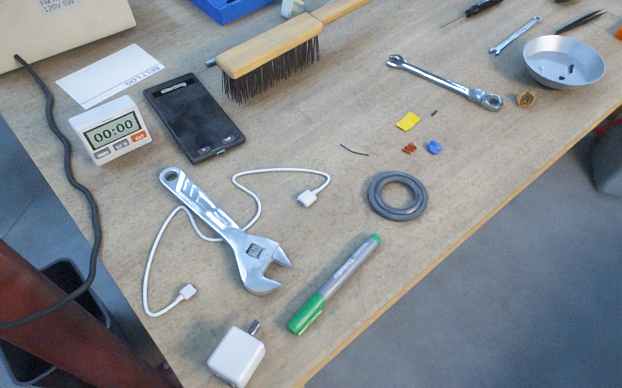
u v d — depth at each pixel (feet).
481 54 2.221
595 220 5.132
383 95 2.031
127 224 1.595
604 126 5.380
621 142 5.019
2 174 5.242
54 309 1.296
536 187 5.382
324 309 1.435
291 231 1.600
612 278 4.716
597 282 4.683
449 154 1.836
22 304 1.780
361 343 4.231
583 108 2.016
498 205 1.700
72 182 1.668
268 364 1.331
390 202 1.687
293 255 1.544
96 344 2.388
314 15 2.027
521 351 4.242
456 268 4.721
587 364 4.194
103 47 2.157
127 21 2.190
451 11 2.427
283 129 1.889
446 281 4.630
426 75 2.089
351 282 1.492
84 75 2.036
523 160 1.829
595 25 2.382
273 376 1.312
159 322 1.395
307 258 1.539
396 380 4.050
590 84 2.111
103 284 4.497
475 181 1.758
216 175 1.736
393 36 2.287
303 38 1.965
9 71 2.034
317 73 2.105
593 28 2.366
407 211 1.634
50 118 1.852
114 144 1.709
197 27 2.276
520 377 4.106
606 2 2.508
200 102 1.916
